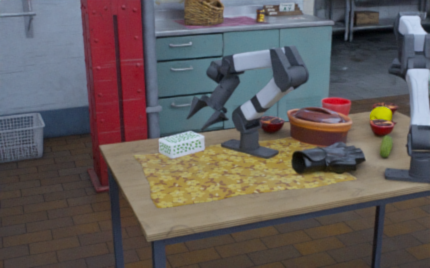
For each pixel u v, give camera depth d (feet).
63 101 15.080
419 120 5.804
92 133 12.419
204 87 14.174
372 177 5.909
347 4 27.481
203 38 13.795
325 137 6.689
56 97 14.986
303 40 14.735
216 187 5.695
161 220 5.055
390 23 29.197
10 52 14.265
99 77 11.383
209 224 5.004
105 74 11.407
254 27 14.130
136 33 11.382
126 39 11.348
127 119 11.837
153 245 4.955
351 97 18.697
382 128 6.941
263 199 5.441
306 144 6.819
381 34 30.080
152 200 5.422
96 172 12.593
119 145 6.836
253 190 5.619
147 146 6.799
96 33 11.112
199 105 6.650
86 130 15.475
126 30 11.296
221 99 6.574
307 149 6.040
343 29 27.808
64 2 14.363
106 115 11.659
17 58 14.365
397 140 6.947
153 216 5.127
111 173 6.188
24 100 14.725
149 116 12.167
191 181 5.835
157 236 4.860
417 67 6.089
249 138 6.500
